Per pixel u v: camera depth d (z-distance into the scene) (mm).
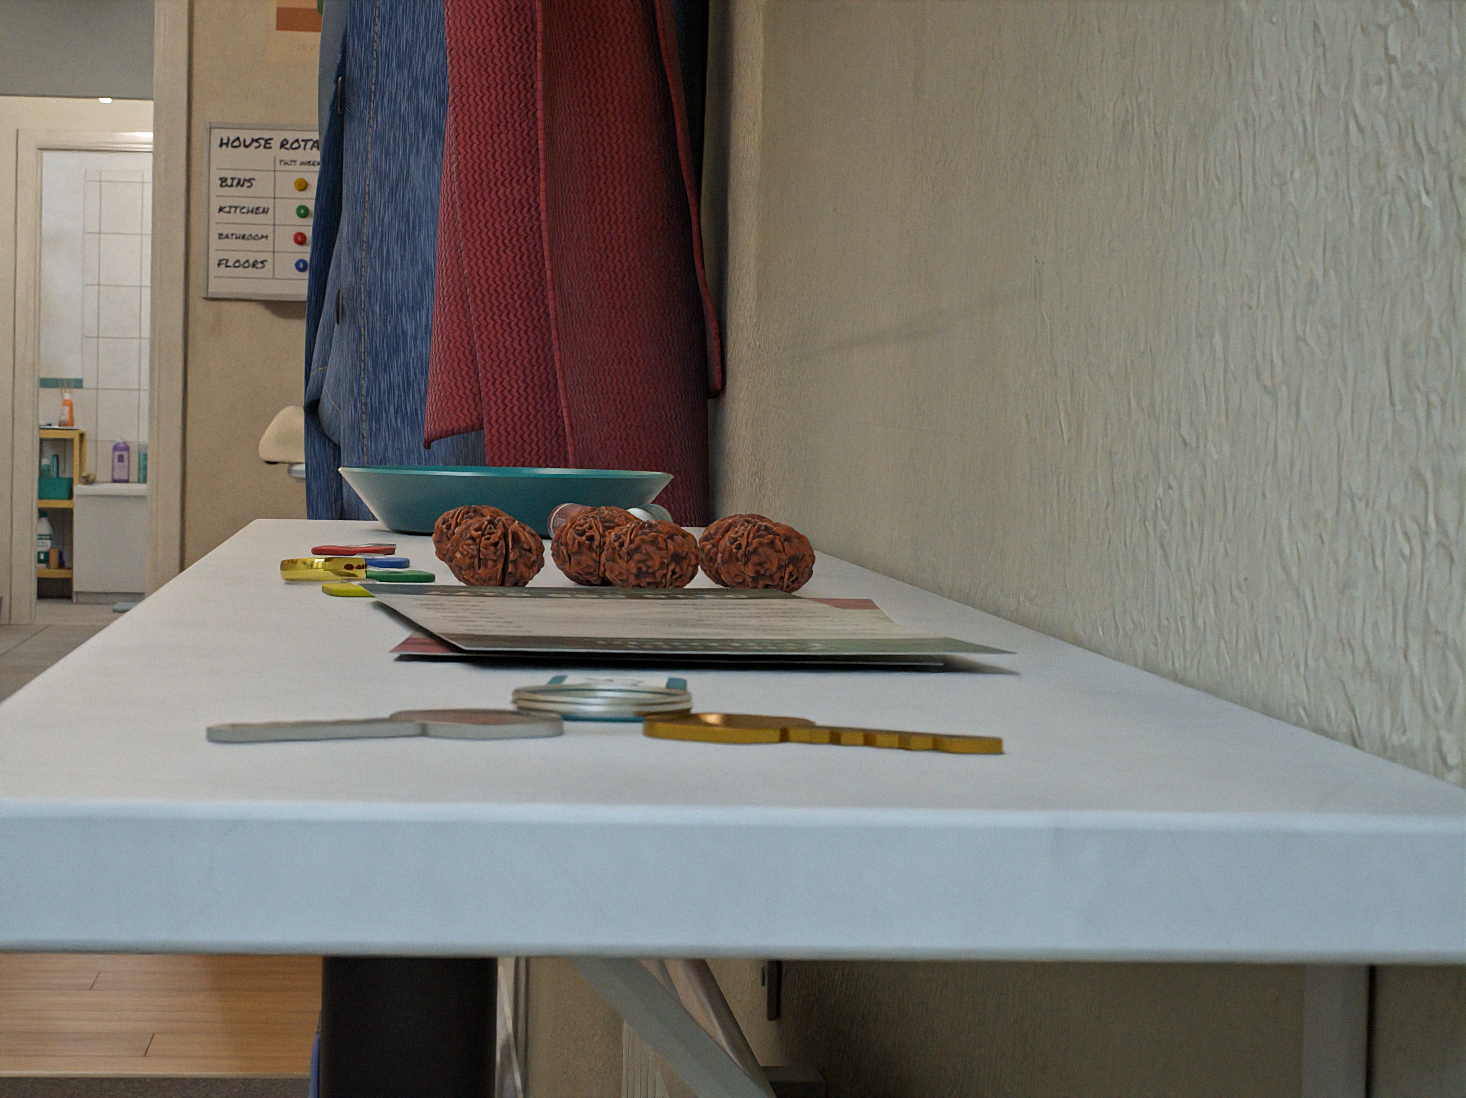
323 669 597
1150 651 647
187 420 8727
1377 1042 492
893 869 405
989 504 832
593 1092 2510
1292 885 409
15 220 14507
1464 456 456
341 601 802
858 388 1082
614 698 489
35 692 538
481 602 755
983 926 406
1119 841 407
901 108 997
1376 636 496
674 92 1536
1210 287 604
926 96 948
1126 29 680
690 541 857
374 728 477
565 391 1503
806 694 567
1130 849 408
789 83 1303
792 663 637
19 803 396
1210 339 603
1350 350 513
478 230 1575
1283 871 409
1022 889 407
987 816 406
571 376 1508
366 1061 3857
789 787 426
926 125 947
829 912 405
